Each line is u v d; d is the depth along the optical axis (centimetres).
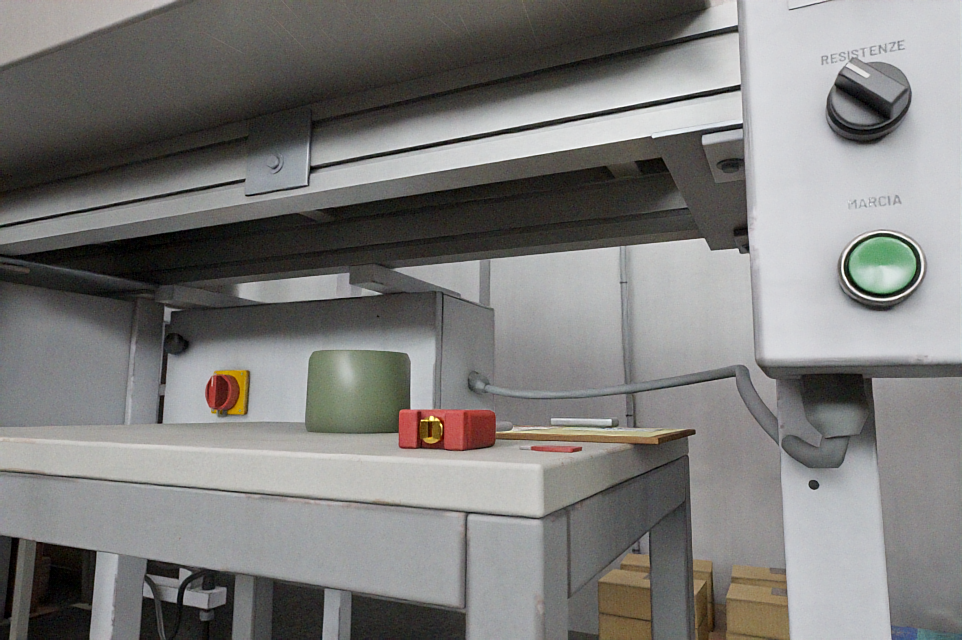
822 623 36.5
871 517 36.1
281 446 36.1
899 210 25.7
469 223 76.7
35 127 61.7
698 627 141.0
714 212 58.2
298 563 31.2
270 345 96.8
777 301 27.2
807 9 28.2
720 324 193.7
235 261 93.1
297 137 55.9
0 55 50.9
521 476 26.9
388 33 45.5
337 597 160.9
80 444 39.3
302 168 55.2
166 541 35.1
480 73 49.2
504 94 48.1
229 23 44.5
